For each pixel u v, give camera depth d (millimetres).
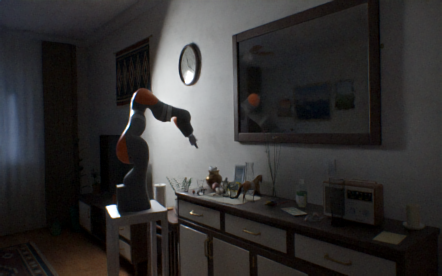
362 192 1727
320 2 2205
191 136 2916
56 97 5288
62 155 5337
